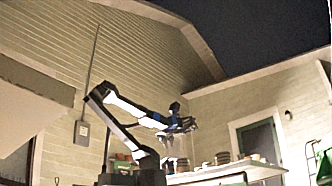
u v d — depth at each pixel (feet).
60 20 10.059
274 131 12.231
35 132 1.195
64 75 9.346
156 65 16.046
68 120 8.712
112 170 9.591
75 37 10.629
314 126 10.384
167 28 20.028
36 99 0.818
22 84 0.733
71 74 9.687
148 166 2.373
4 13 7.207
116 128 2.334
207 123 15.890
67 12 10.648
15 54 7.423
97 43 11.836
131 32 15.022
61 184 7.262
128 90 12.609
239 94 14.933
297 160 10.435
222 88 15.984
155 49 16.809
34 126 1.101
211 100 16.434
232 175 3.122
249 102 14.148
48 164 7.170
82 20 11.432
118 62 12.800
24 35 7.997
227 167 2.778
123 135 2.356
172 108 3.152
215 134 15.104
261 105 13.464
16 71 0.723
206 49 23.263
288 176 10.433
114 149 10.195
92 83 10.602
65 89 0.909
